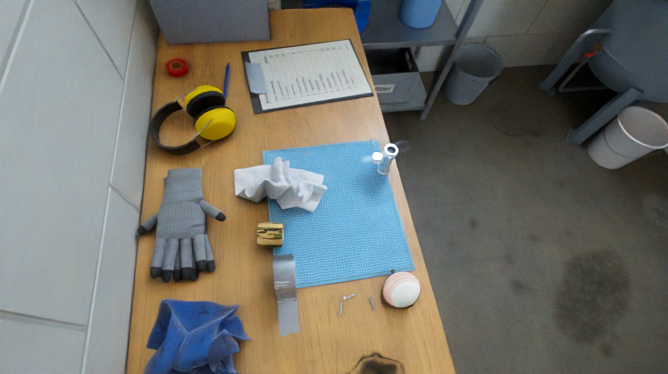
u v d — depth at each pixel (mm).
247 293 660
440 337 649
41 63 464
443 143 1966
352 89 916
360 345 632
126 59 742
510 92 2193
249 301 653
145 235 697
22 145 413
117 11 723
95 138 581
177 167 774
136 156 741
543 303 1584
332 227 732
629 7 1548
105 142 613
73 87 533
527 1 1865
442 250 1666
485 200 1813
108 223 594
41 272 422
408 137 1967
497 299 1576
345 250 711
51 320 433
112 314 575
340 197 766
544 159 1967
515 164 1935
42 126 452
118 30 718
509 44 2124
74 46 548
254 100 875
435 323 660
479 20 1928
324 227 730
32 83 442
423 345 640
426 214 1749
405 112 2051
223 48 956
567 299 1601
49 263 438
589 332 1539
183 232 670
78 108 540
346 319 651
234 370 581
